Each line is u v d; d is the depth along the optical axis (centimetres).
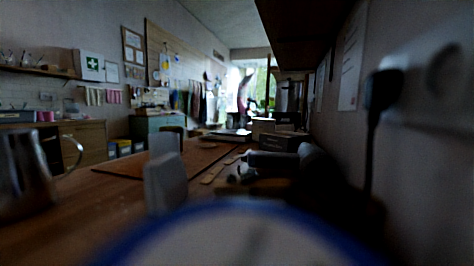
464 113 11.1
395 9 22.0
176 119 368.5
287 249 7.4
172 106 415.6
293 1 40.0
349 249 7.4
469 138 11.6
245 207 10.5
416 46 16.2
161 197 24.4
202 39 534.7
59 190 32.6
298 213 10.0
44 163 27.0
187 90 475.1
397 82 18.1
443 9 14.5
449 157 13.0
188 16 458.0
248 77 815.2
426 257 14.3
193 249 7.3
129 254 6.9
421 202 15.4
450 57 13.3
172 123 362.6
